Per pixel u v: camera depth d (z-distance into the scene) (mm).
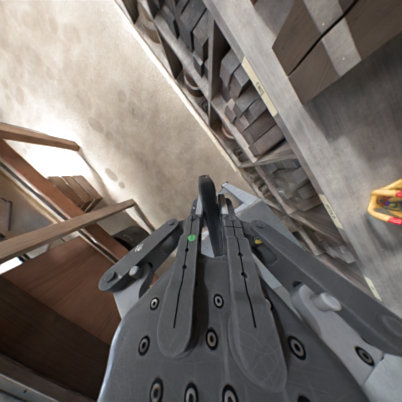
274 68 176
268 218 269
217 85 359
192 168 843
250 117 344
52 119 889
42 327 367
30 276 430
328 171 216
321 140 200
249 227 69
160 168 888
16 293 368
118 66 678
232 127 430
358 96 171
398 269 266
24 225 679
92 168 997
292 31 137
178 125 747
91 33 637
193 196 932
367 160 199
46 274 463
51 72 755
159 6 303
